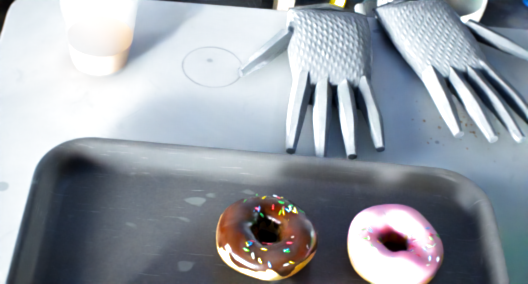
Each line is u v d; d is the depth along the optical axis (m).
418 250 0.764
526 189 0.877
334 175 0.846
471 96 0.921
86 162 0.829
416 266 0.749
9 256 0.754
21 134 0.852
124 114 0.886
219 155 0.835
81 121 0.872
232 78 0.940
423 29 0.997
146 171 0.832
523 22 2.311
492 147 0.913
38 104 0.882
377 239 0.772
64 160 0.818
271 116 0.907
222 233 0.757
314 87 0.916
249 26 1.004
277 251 0.745
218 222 0.801
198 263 0.767
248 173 0.841
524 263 0.812
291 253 0.746
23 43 0.941
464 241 0.818
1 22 2.078
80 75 0.917
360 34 0.980
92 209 0.795
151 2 1.013
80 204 0.797
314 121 0.881
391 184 0.851
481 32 1.012
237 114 0.904
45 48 0.940
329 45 0.958
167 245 0.777
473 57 0.973
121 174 0.827
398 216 0.786
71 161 0.823
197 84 0.928
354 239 0.771
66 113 0.878
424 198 0.849
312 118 0.912
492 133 0.895
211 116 0.898
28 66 0.918
